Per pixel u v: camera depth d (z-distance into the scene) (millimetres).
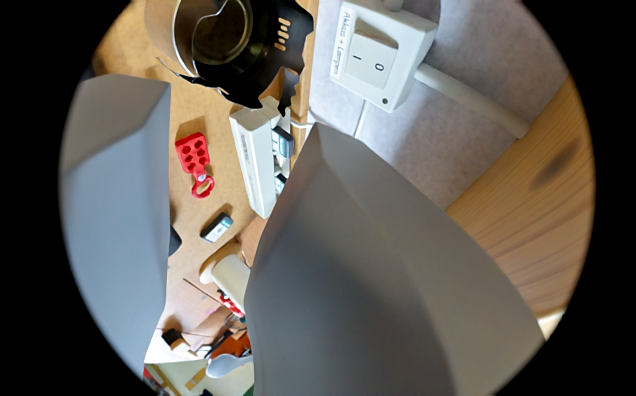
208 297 721
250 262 834
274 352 56
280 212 65
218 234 447
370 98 238
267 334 62
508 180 153
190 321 718
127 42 165
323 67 301
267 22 207
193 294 625
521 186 126
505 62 173
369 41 194
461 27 179
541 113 168
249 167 371
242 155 364
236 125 315
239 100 190
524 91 176
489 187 186
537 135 150
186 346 659
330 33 264
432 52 208
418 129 267
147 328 56
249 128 299
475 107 194
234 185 417
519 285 73
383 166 51
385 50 192
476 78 196
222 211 435
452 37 189
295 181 58
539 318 55
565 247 62
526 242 87
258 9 204
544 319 53
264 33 215
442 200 304
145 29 171
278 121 330
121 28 153
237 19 199
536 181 112
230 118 310
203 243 447
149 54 188
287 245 51
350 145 54
